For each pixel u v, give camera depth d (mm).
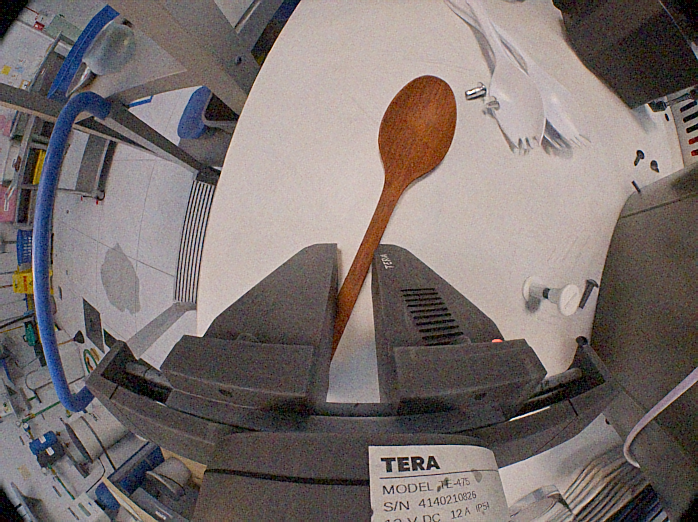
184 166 460
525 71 101
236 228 134
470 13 100
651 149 97
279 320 67
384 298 77
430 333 63
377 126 124
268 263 134
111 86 137
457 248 126
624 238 97
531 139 107
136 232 1102
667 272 51
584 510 81
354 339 133
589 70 100
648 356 55
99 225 1139
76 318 1258
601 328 108
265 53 477
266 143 129
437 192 124
